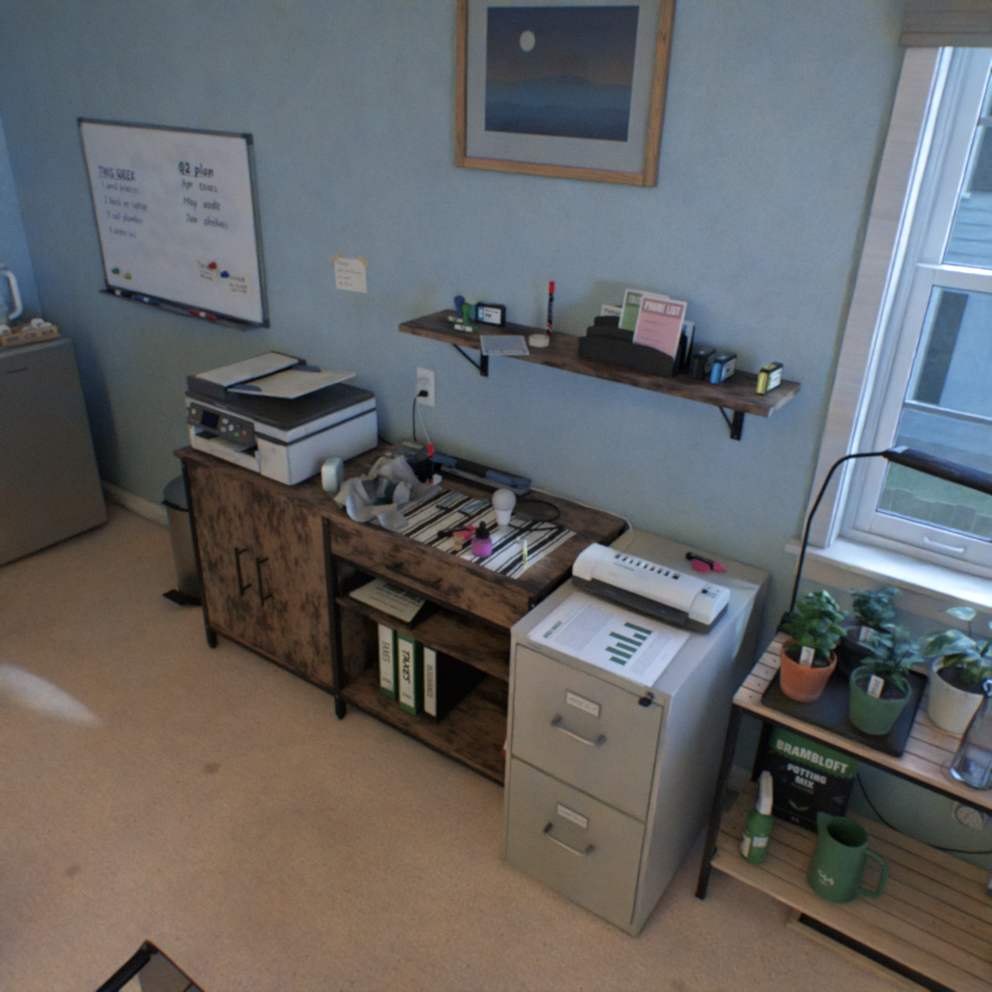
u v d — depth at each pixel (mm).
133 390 3491
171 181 2881
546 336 2129
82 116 3053
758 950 1986
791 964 1958
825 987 1910
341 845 2218
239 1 2458
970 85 1661
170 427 3432
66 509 3461
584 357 2044
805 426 1953
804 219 1798
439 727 2457
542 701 1895
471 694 2591
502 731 2450
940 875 2021
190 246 2944
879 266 1734
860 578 1992
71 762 2449
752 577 2088
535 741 1954
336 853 2195
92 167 3101
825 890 1940
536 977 1911
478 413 2492
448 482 2468
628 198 2002
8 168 3418
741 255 1899
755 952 1982
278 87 2489
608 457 2289
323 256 2623
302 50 2392
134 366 3425
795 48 1696
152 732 2568
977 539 1922
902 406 1913
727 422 1971
